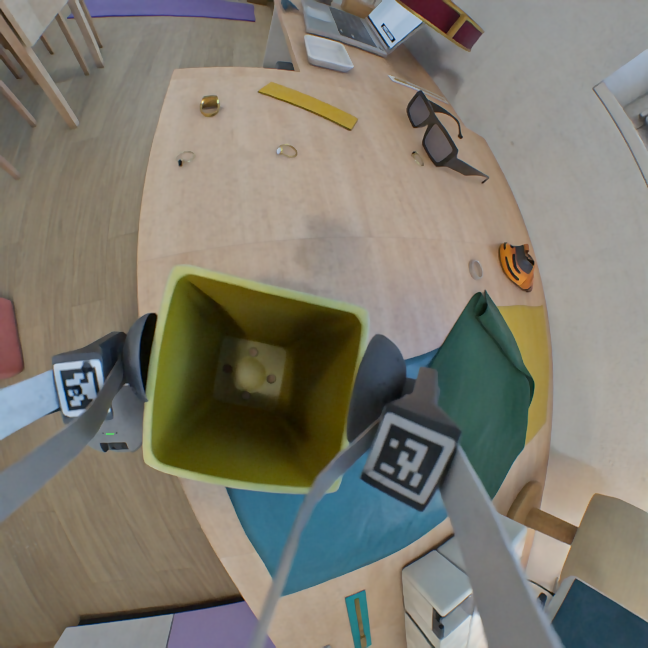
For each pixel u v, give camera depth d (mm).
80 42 603
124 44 727
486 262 286
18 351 499
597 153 190
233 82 196
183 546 655
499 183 357
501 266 302
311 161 214
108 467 617
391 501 199
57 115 590
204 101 168
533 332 323
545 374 335
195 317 125
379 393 68
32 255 567
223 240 179
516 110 289
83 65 582
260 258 187
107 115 709
